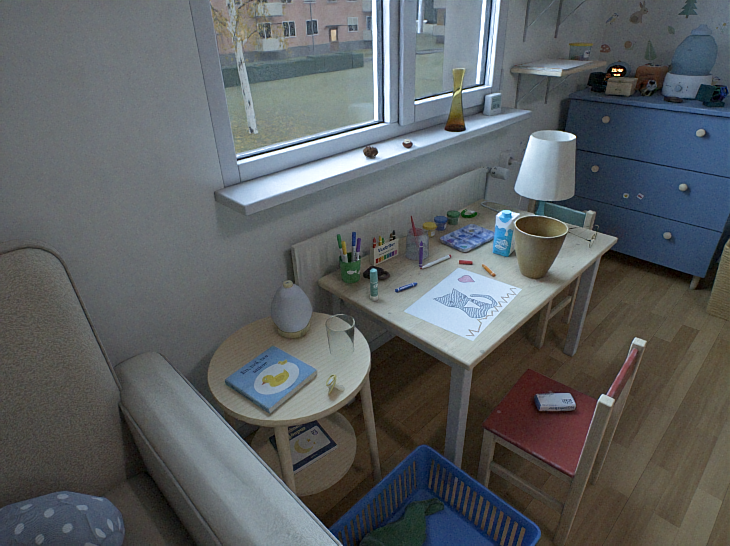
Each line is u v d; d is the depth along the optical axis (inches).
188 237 45.58
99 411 34.54
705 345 73.90
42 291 30.87
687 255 84.84
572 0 82.19
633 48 93.05
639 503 51.22
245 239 50.45
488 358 72.87
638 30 91.27
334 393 40.43
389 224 63.60
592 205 94.12
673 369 69.42
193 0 38.40
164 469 30.63
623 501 51.50
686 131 77.76
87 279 40.14
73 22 33.21
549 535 48.52
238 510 27.06
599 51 97.36
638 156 84.57
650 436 59.01
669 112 78.50
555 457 43.65
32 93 32.96
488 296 51.43
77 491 34.14
